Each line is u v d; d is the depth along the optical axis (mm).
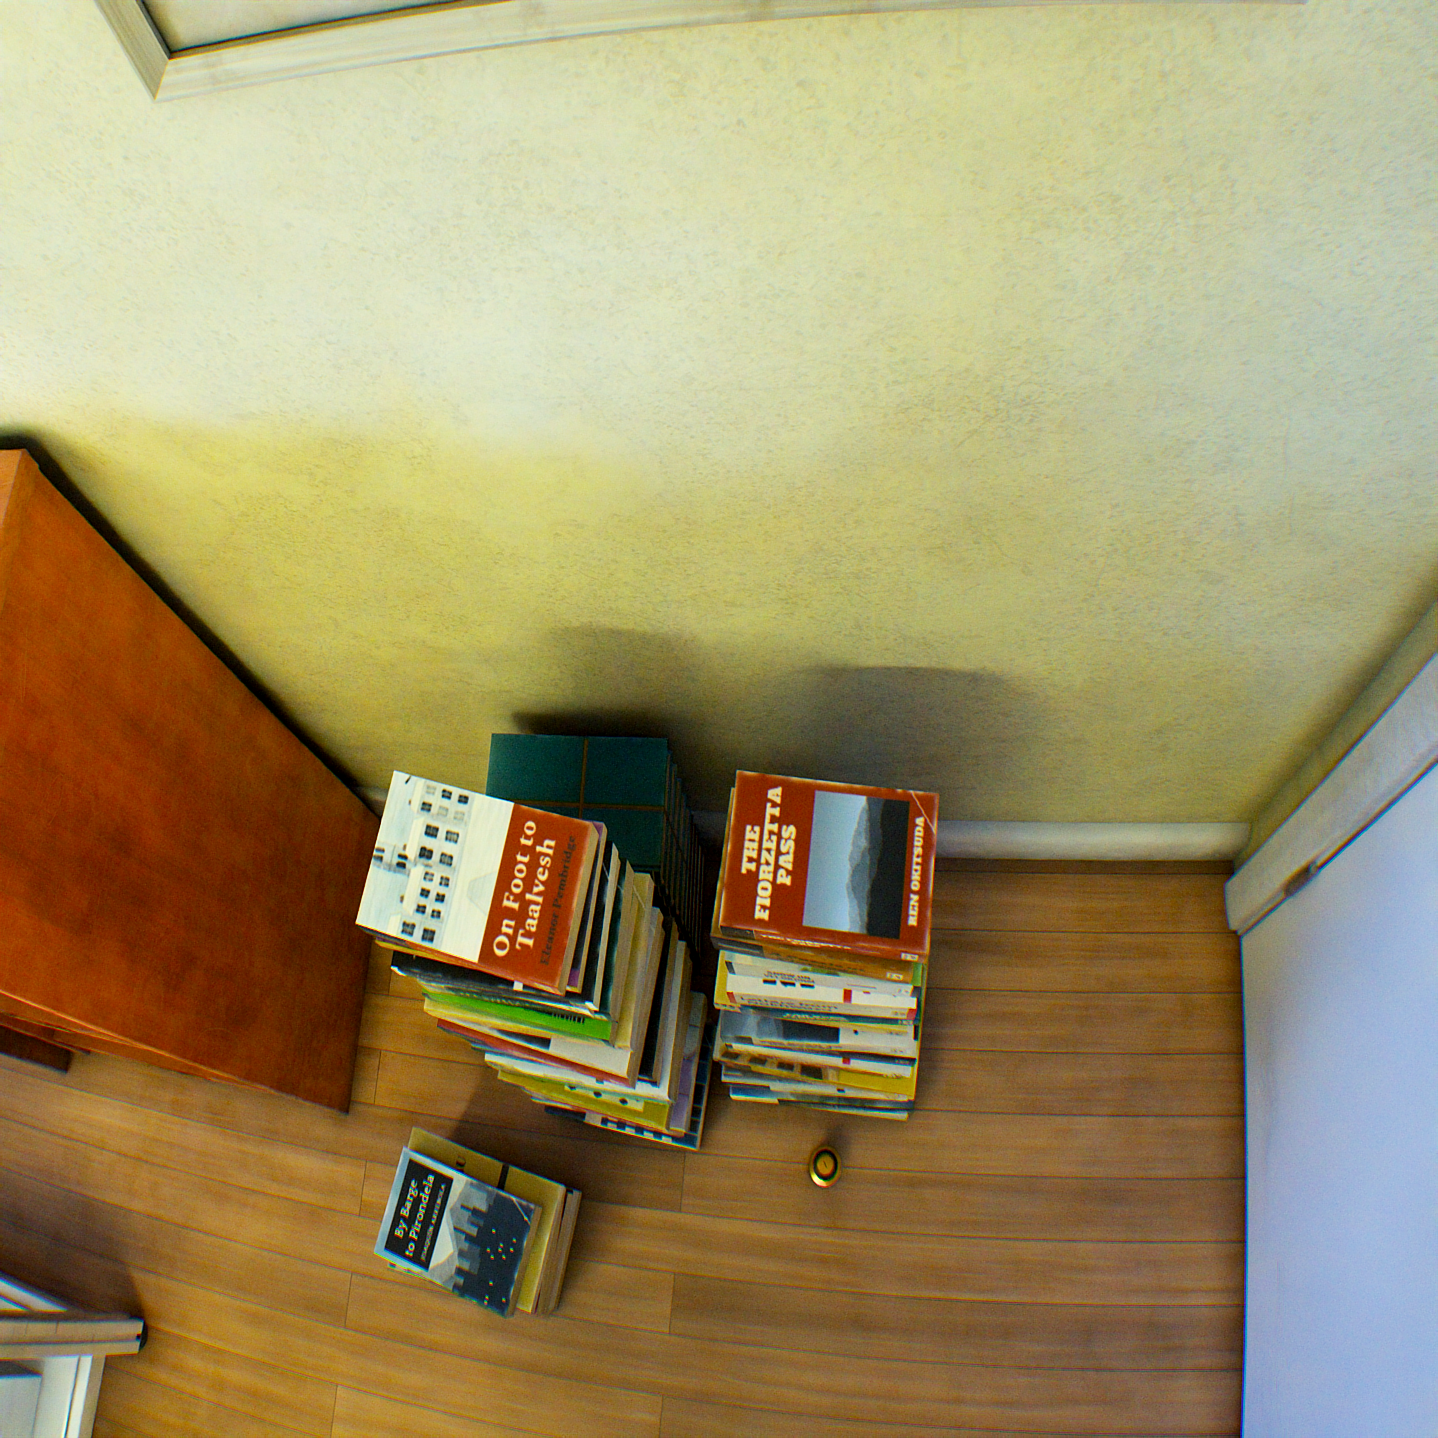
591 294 730
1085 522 837
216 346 840
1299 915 1125
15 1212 1656
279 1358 1475
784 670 1132
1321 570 829
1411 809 867
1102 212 593
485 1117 1534
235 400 895
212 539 1099
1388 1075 866
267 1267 1530
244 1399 1464
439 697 1335
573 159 639
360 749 1538
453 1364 1416
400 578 1100
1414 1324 750
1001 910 1442
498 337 780
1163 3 458
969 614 982
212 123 657
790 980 1033
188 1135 1635
